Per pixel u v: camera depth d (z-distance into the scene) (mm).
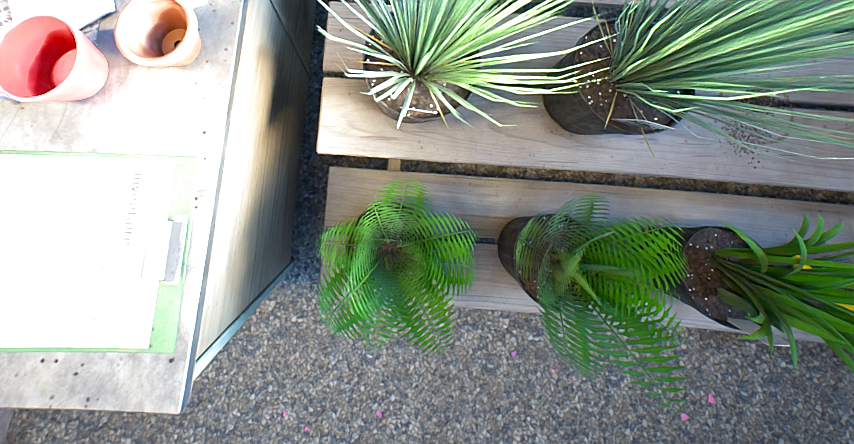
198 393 1310
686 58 490
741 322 815
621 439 1285
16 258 579
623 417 1299
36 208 595
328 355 1336
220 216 654
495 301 975
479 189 1040
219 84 647
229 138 674
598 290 737
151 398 541
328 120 784
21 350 553
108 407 539
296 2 1165
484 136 777
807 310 683
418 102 634
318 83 1565
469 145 773
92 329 557
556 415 1298
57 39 622
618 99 641
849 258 1004
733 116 506
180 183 606
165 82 648
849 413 1311
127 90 645
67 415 1297
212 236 610
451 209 1027
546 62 814
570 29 832
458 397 1309
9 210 595
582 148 772
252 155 816
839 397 1321
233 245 730
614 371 1329
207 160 618
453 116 787
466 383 1318
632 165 764
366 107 791
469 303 974
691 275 849
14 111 636
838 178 760
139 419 1294
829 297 691
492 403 1305
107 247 582
